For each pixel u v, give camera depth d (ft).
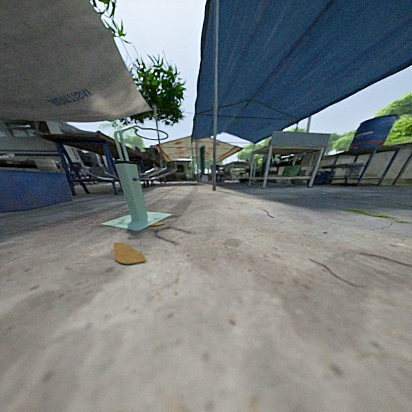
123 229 1.362
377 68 6.727
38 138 12.190
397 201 2.669
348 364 0.362
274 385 0.327
